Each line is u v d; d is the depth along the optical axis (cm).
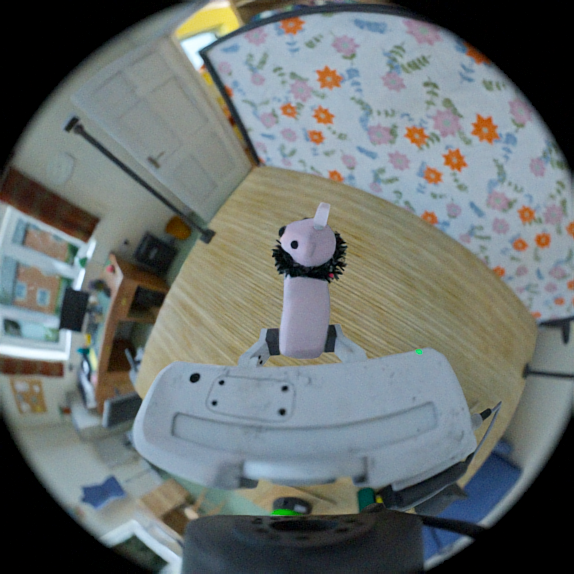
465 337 35.6
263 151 58.9
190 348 56.1
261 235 58.7
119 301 109.7
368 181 48.5
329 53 12.1
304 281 12.6
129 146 64.8
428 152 24.9
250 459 5.3
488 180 17.0
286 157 57.4
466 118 9.7
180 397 8.0
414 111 17.3
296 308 11.3
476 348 33.3
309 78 21.0
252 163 197.5
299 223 13.5
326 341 12.9
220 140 130.4
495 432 19.5
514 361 24.7
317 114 32.4
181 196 137.1
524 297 25.5
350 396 7.6
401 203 47.8
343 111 27.9
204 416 7.1
